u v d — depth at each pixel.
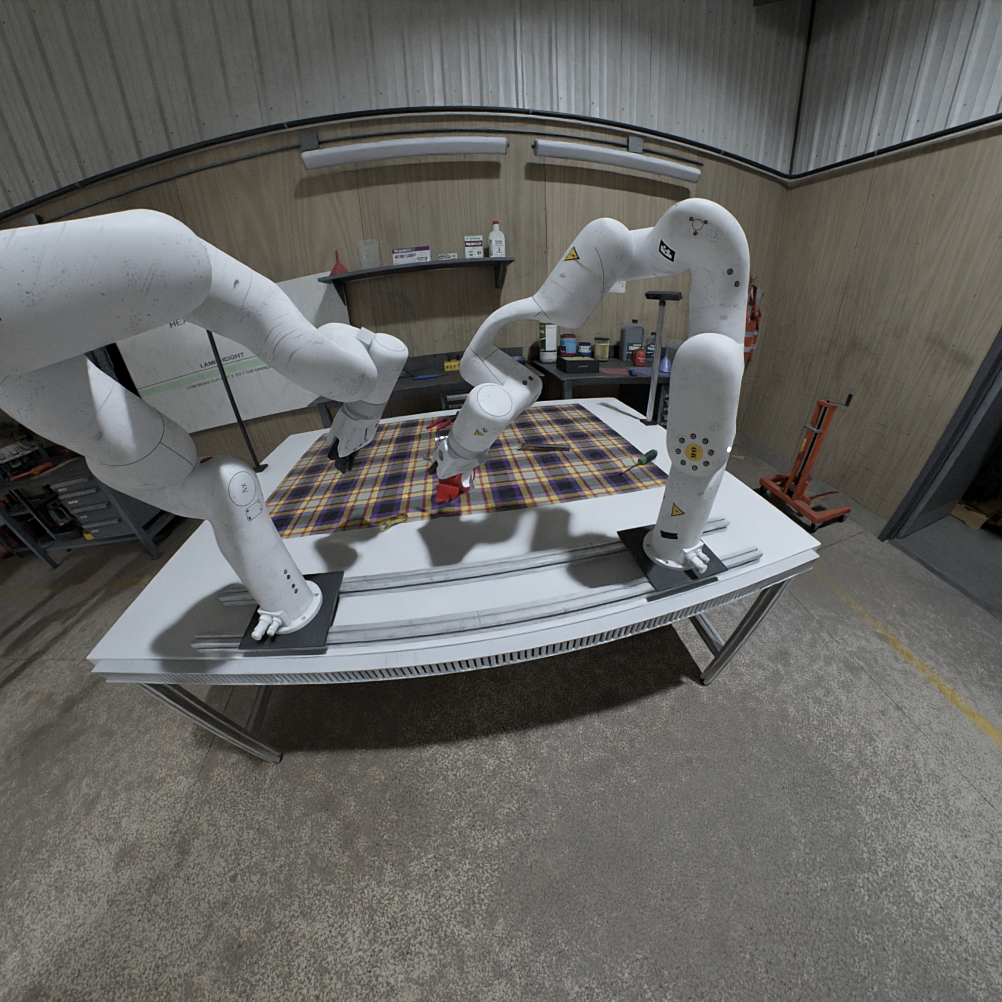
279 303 0.277
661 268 0.405
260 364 1.807
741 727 0.887
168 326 1.482
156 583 0.571
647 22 1.034
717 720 0.929
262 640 0.439
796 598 1.340
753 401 2.707
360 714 1.021
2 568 1.496
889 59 0.774
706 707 0.980
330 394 0.376
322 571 0.637
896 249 1.161
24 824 0.437
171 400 1.734
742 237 0.281
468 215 1.631
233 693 1.017
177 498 0.322
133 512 1.602
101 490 1.377
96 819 0.523
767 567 0.588
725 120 1.398
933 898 0.343
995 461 2.193
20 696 0.762
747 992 0.325
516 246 1.789
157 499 0.318
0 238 0.073
